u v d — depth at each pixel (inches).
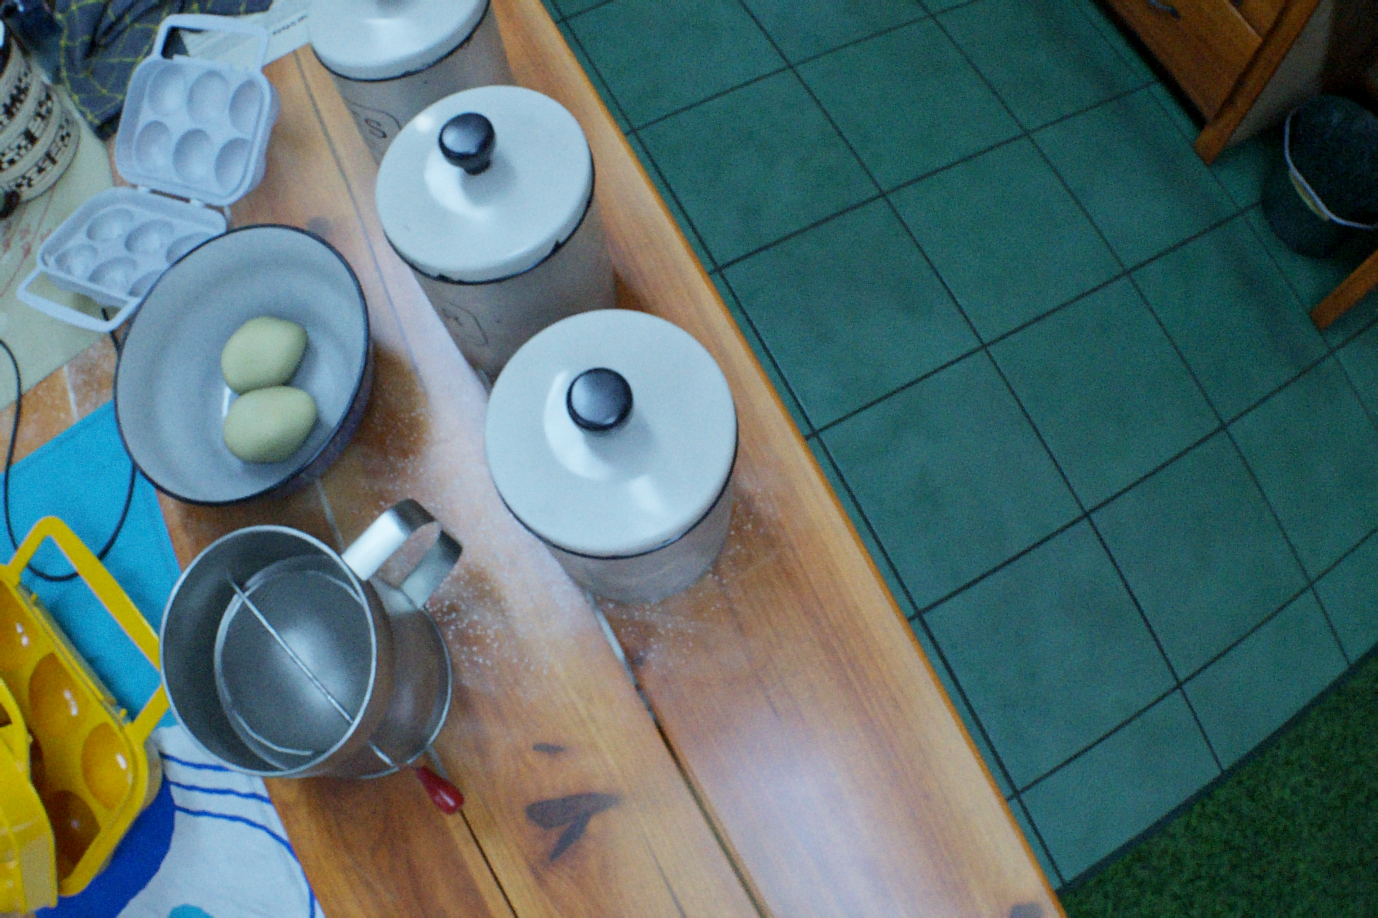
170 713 22.85
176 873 21.60
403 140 20.13
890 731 22.69
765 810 22.23
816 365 63.27
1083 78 69.88
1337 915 51.45
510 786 22.46
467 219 19.35
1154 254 65.42
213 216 25.97
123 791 21.84
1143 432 61.68
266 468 24.55
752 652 23.30
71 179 27.76
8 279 26.78
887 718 22.78
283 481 21.32
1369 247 65.80
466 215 19.36
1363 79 68.17
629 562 19.04
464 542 24.16
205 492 23.06
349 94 22.49
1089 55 70.58
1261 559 59.03
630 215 26.62
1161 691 56.86
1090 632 58.09
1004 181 67.08
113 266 25.43
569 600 23.72
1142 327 63.81
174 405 24.16
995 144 68.02
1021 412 62.19
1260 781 54.62
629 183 26.91
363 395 22.86
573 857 21.96
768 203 66.67
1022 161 67.58
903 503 60.65
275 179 27.36
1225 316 64.03
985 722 56.75
